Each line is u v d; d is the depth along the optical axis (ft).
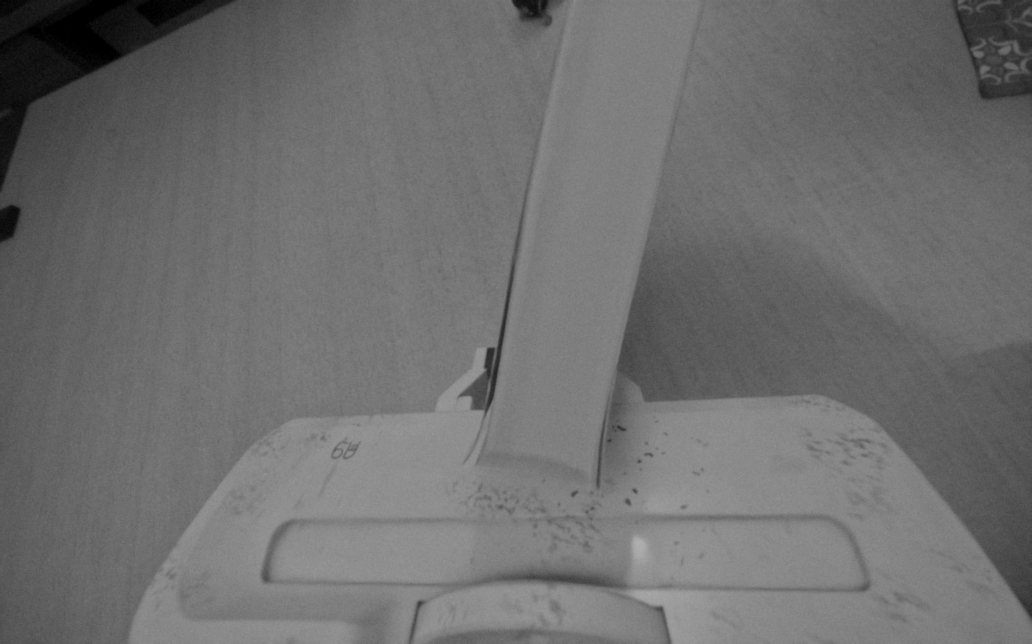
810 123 1.106
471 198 1.316
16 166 2.166
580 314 0.232
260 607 0.262
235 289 1.449
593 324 0.232
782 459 0.320
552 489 0.325
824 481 0.300
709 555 0.275
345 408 1.177
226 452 1.230
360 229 1.393
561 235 0.229
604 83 0.219
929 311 0.890
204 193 1.679
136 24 2.501
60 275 1.742
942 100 1.036
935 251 0.926
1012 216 0.910
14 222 1.962
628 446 0.350
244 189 1.622
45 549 1.280
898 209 0.976
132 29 2.518
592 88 0.219
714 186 1.116
